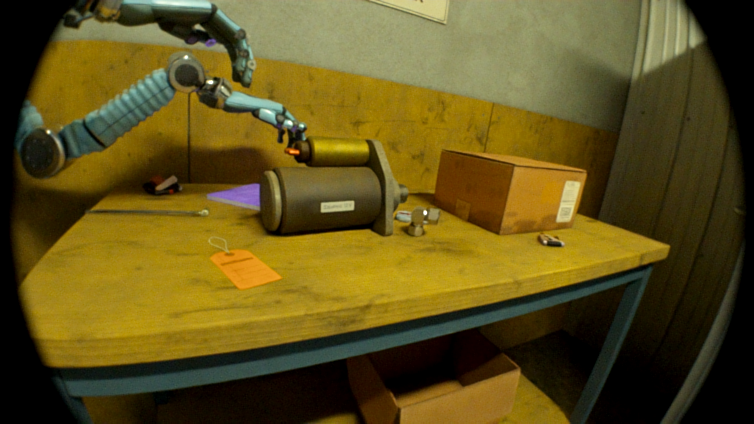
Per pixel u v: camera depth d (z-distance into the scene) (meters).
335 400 0.990
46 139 0.452
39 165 0.456
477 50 1.075
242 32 0.424
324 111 0.899
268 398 0.958
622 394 1.382
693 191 1.304
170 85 0.536
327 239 0.544
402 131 1.026
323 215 0.527
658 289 1.443
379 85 0.948
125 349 0.263
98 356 0.253
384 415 0.758
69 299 0.283
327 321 0.351
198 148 0.784
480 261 0.533
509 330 1.632
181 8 0.358
